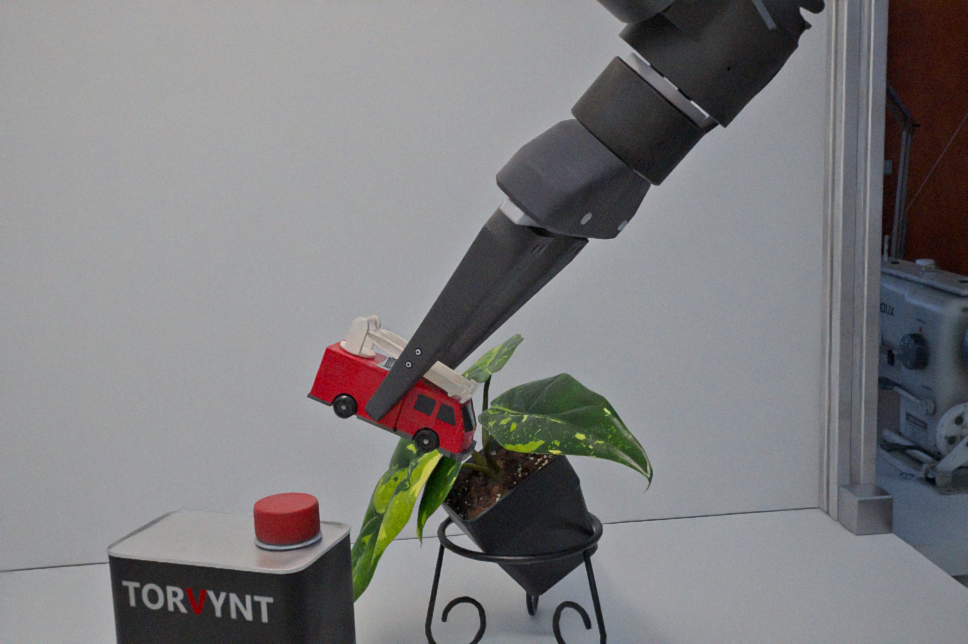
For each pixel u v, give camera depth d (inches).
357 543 33.54
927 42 102.38
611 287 42.98
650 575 39.54
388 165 41.23
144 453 41.96
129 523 42.34
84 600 39.24
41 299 40.60
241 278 41.30
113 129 39.91
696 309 43.51
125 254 40.68
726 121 18.81
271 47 40.07
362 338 20.66
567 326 43.03
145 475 42.10
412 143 41.20
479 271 18.74
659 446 44.27
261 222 41.04
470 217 41.90
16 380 40.98
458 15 40.63
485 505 32.50
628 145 18.60
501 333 42.78
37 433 41.38
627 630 35.49
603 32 41.33
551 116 41.62
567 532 33.12
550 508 32.56
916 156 105.40
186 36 39.68
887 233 111.90
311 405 42.39
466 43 40.83
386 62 40.61
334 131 40.81
